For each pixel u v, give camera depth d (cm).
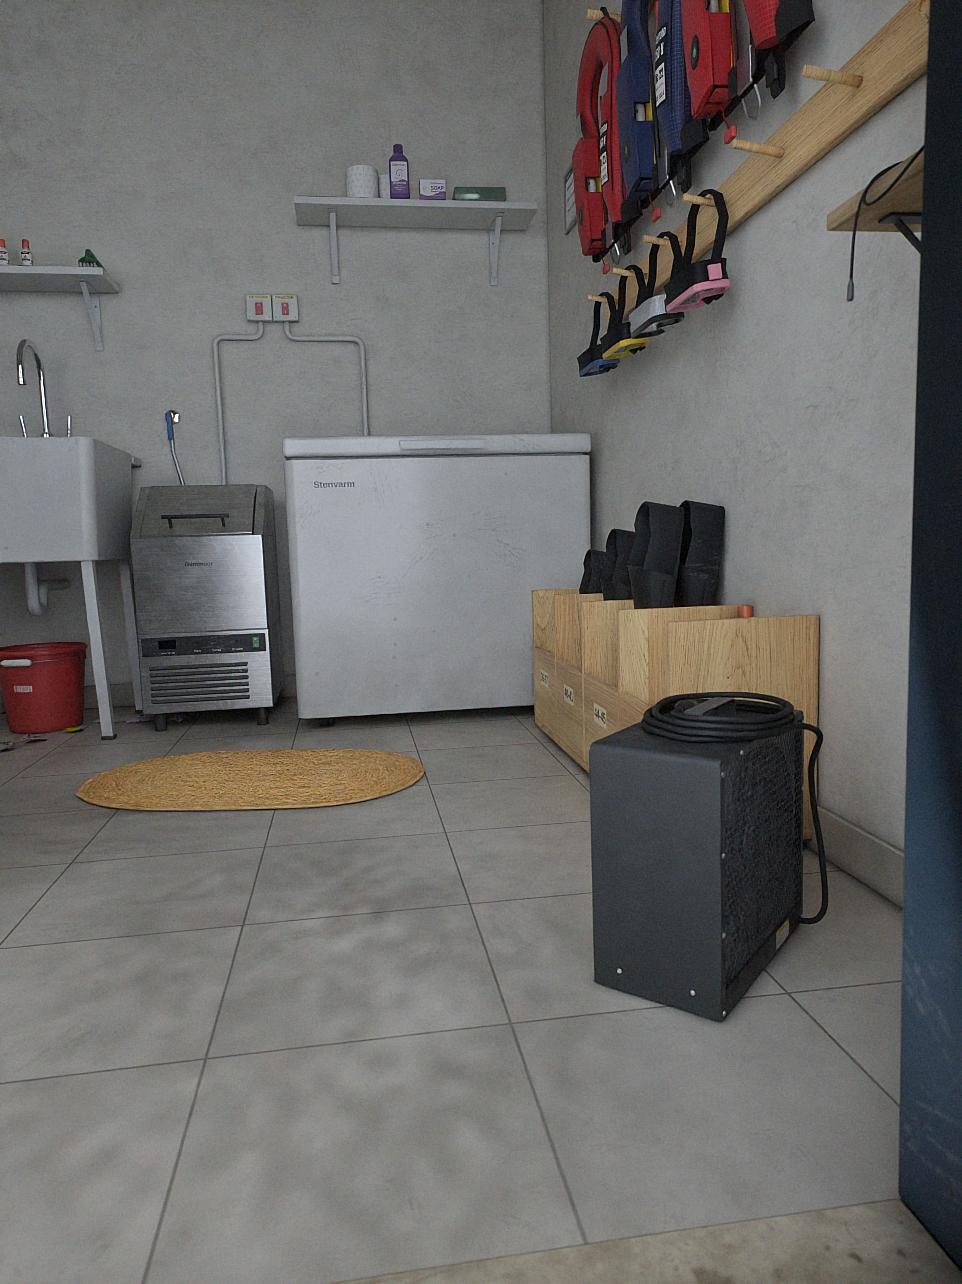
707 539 175.2
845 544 135.2
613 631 192.2
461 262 309.4
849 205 96.3
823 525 141.2
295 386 305.6
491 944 116.7
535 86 306.8
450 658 258.2
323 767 210.2
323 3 293.8
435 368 312.1
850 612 134.8
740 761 97.7
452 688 259.2
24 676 261.6
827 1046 91.5
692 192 186.2
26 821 177.9
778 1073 87.2
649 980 100.7
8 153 284.8
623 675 166.4
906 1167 69.6
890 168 91.2
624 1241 67.1
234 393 302.9
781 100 148.5
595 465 266.7
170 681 258.1
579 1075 87.7
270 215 298.4
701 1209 70.0
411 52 299.5
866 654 131.1
